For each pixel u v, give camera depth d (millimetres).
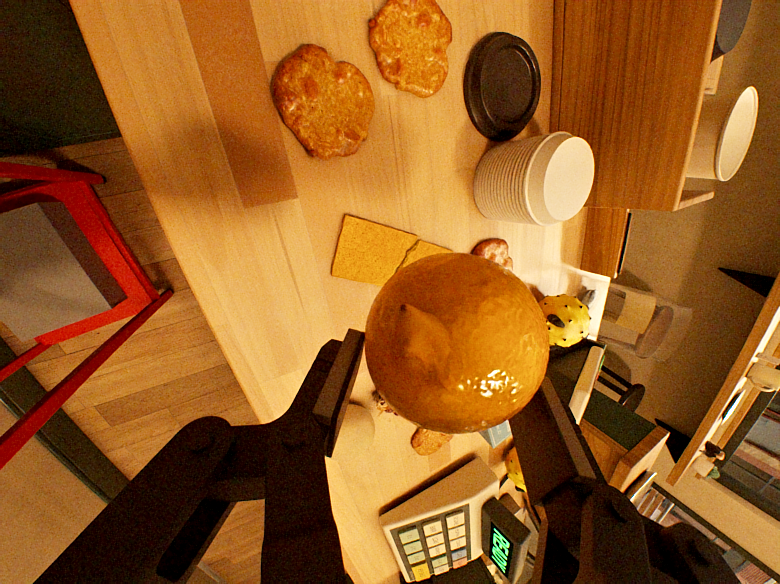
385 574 486
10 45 275
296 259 220
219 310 209
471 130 244
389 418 331
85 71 368
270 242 208
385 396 72
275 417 264
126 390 992
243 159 182
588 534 50
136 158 157
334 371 74
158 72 148
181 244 183
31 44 284
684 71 170
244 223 196
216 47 155
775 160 799
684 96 175
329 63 175
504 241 298
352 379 81
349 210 224
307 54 168
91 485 926
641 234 1267
